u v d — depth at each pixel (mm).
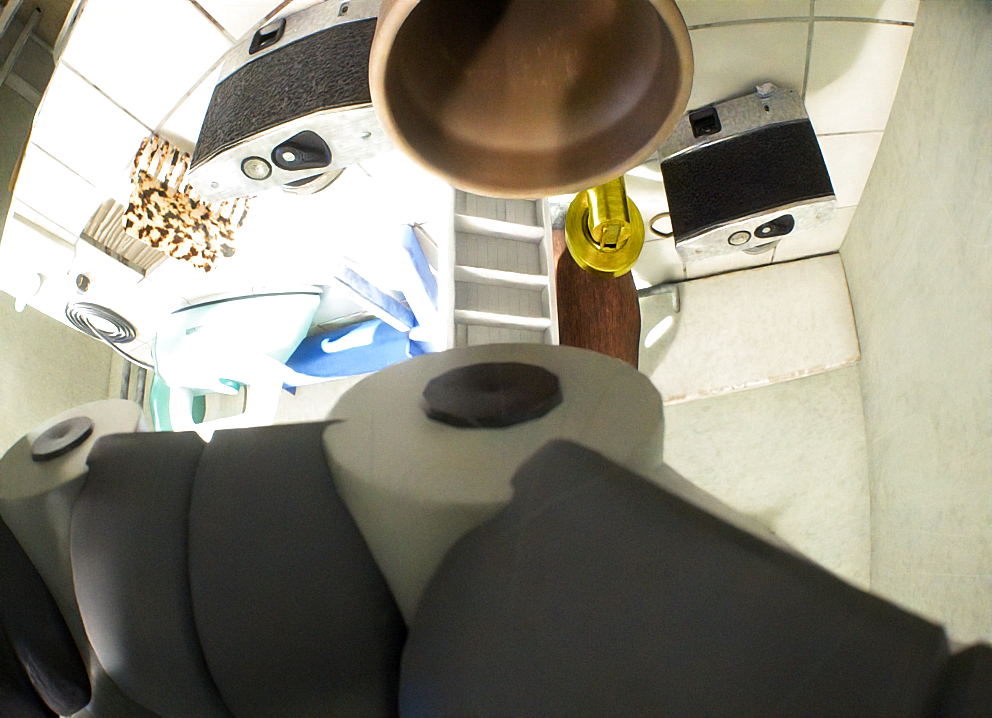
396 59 153
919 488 251
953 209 173
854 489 386
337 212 386
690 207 274
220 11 193
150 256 416
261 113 186
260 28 204
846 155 295
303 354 583
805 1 185
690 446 483
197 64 221
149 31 184
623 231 274
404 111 168
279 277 476
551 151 203
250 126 186
